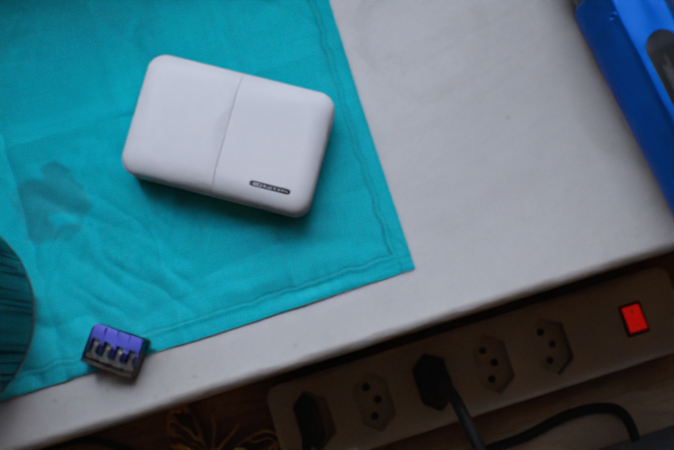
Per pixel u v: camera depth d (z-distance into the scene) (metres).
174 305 0.425
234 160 0.410
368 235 0.429
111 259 0.428
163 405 0.420
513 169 0.433
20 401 0.420
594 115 0.437
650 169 0.415
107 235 0.430
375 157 0.434
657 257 0.616
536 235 0.428
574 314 0.576
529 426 0.601
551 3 0.445
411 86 0.440
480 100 0.439
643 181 0.432
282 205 0.409
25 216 0.432
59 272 0.428
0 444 0.417
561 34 0.443
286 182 0.409
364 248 0.428
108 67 0.442
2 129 0.438
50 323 0.424
